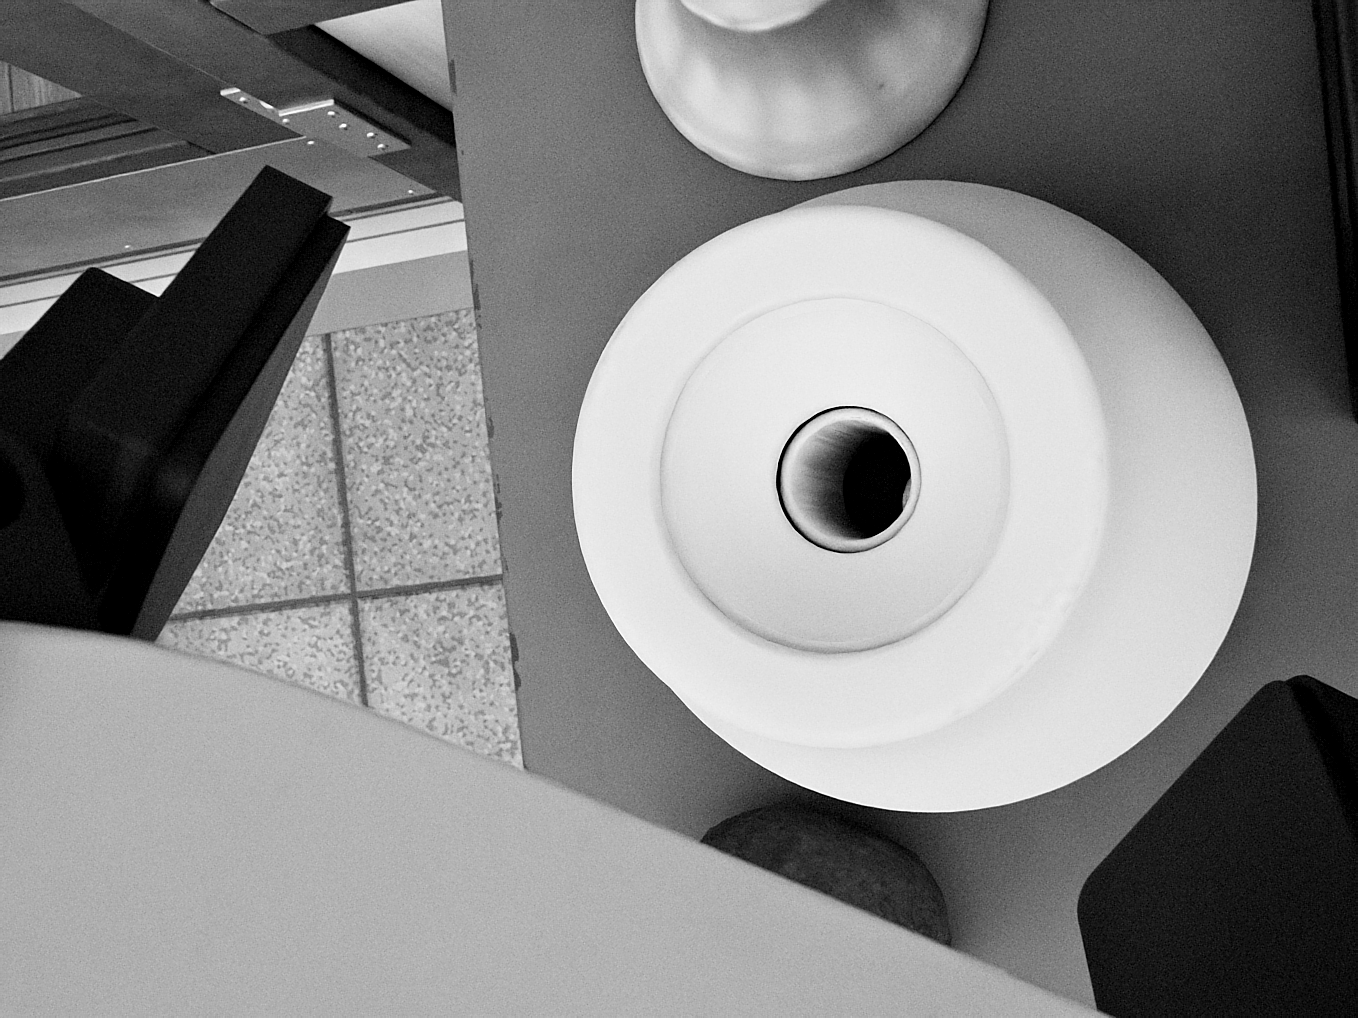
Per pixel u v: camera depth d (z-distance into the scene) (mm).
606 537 208
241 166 1035
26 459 81
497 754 1155
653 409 208
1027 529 194
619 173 386
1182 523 230
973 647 195
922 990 59
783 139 363
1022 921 354
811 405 216
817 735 200
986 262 196
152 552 87
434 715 1170
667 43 368
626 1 387
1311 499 341
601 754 382
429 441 1178
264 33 768
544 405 389
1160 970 129
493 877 54
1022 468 194
